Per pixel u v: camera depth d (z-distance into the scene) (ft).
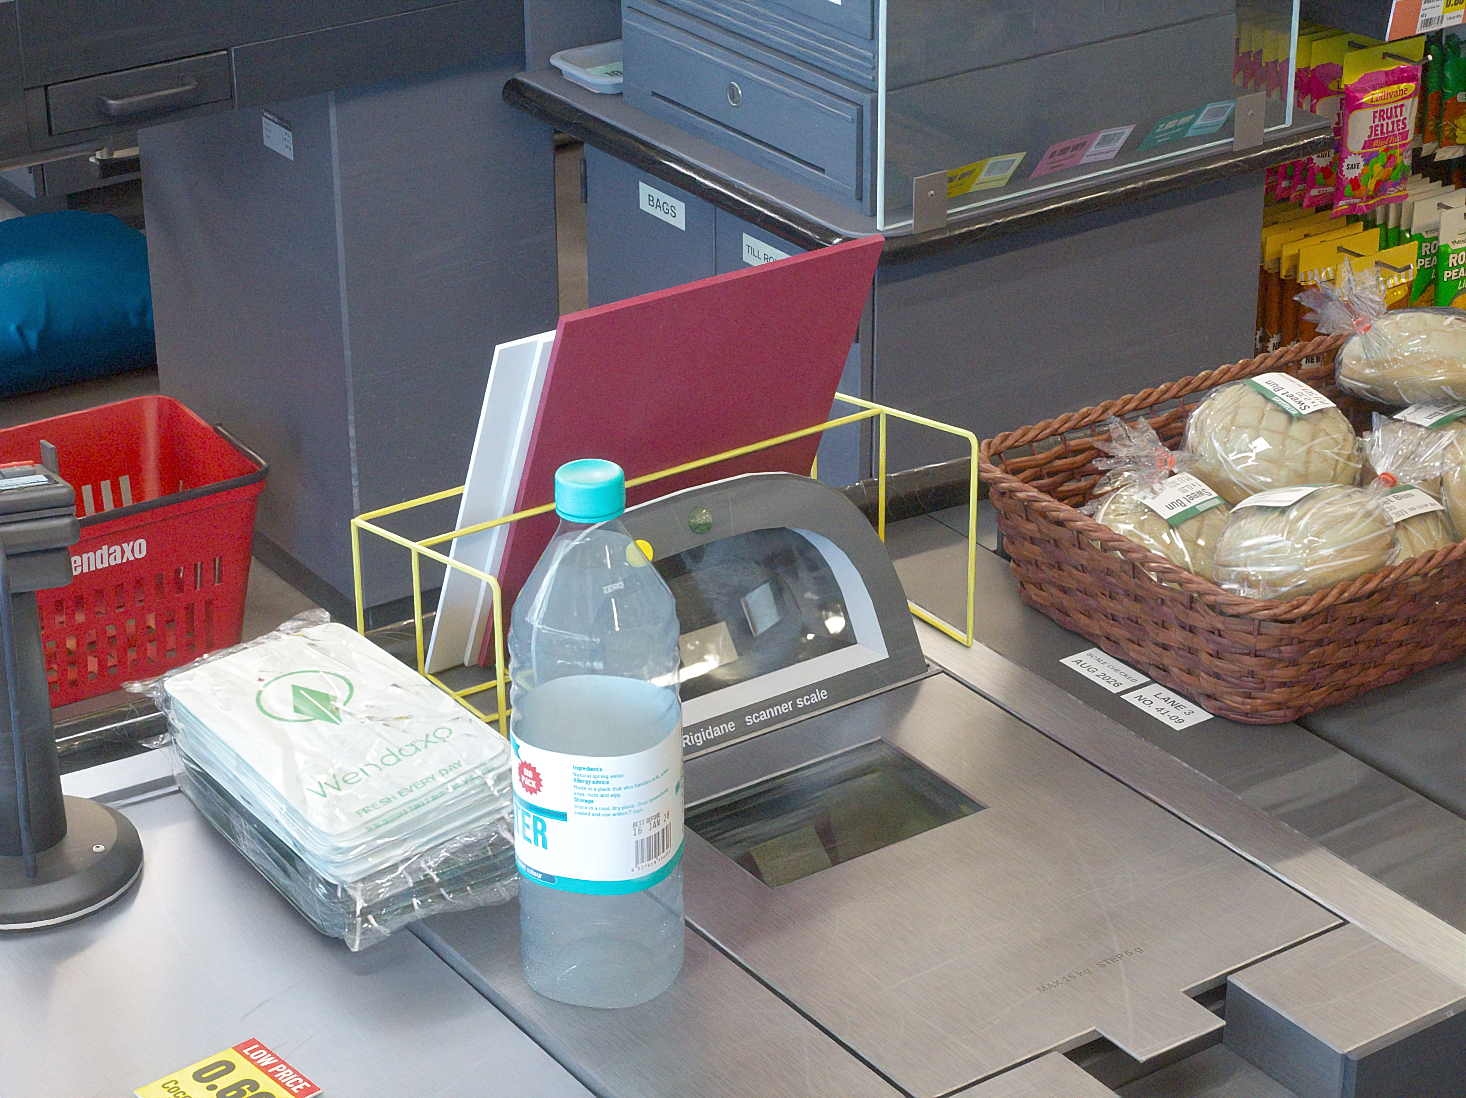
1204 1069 5.433
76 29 10.712
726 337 6.086
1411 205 12.751
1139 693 6.323
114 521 11.890
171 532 12.077
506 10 11.643
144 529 12.003
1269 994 5.398
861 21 10.158
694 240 11.284
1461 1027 5.368
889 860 5.785
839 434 10.853
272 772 5.629
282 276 12.253
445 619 6.287
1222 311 11.543
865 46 10.208
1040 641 6.525
